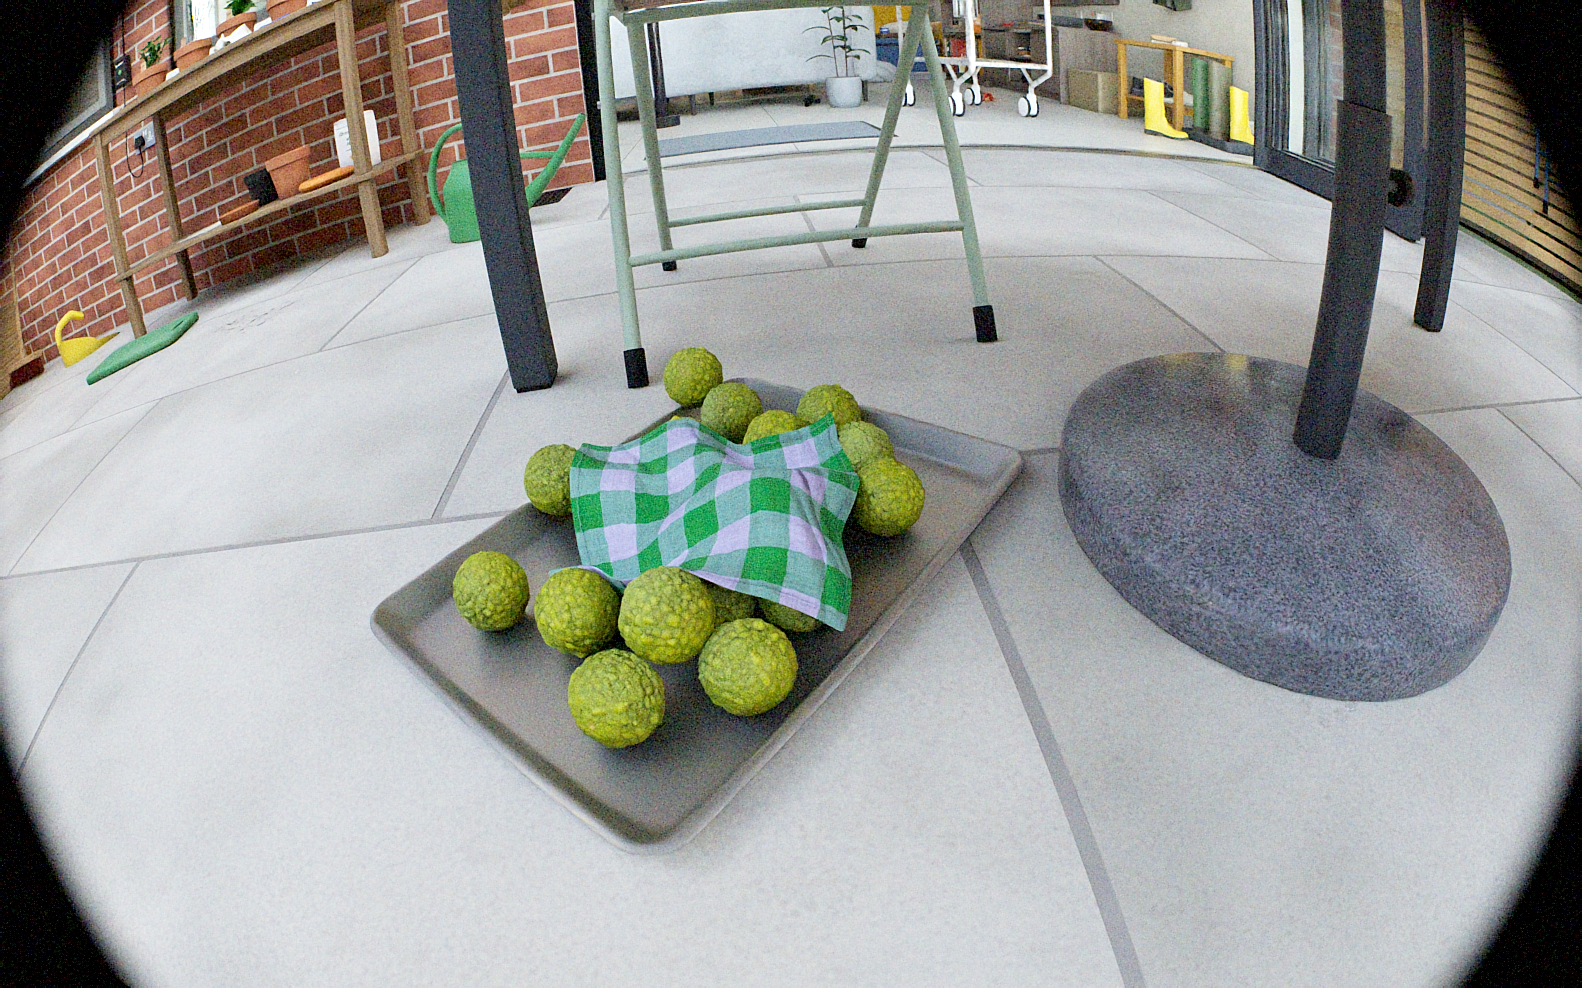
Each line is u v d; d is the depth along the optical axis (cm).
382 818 38.6
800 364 86.8
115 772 38.1
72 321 197.6
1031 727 42.6
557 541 61.6
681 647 42.9
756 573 46.6
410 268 154.4
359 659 50.5
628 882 35.8
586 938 32.8
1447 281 87.5
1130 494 52.3
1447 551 41.5
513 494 68.4
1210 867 32.4
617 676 41.1
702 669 43.7
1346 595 40.3
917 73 85.2
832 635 50.6
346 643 52.0
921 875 35.2
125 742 40.9
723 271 119.7
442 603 55.3
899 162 200.8
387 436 81.6
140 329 168.7
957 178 86.6
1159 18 321.6
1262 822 33.8
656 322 102.4
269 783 39.9
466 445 77.5
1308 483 49.3
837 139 248.9
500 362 96.4
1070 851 35.1
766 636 43.4
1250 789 35.9
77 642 51.0
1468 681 37.3
